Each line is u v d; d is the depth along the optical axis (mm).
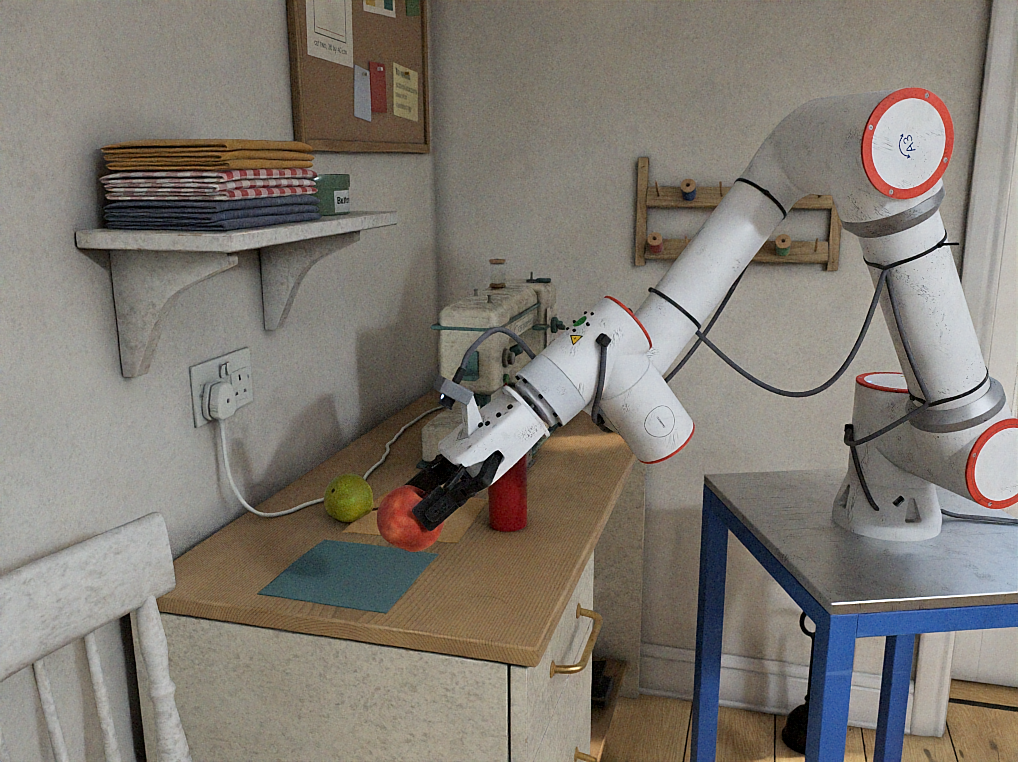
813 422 1990
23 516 982
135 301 1086
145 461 1171
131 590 944
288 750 1099
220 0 1264
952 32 1749
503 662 991
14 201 944
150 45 1131
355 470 1537
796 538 1286
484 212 2085
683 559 2146
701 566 1580
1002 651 2224
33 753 1017
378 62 1744
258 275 1401
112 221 1085
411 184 1964
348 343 1716
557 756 1176
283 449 1507
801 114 1085
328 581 1130
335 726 1071
